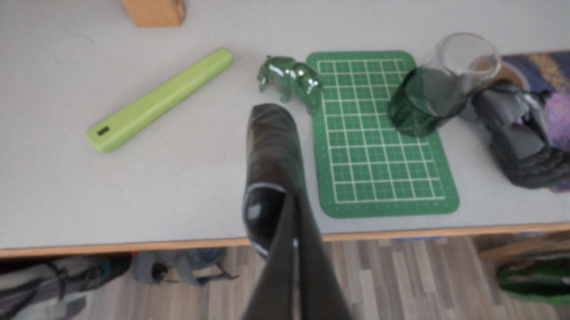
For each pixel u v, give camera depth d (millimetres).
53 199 301
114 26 413
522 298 1078
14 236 284
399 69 388
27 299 522
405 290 1155
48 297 586
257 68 385
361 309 1122
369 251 1217
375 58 396
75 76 372
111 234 287
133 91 364
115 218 294
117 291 1128
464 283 1172
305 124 349
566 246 852
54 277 585
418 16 438
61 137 333
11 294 493
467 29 428
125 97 360
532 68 394
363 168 323
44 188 306
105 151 316
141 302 1113
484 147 341
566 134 348
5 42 394
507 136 287
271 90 370
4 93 358
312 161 327
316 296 57
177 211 299
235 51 398
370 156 330
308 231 84
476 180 322
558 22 440
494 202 311
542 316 1126
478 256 1219
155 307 1107
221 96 364
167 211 298
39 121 341
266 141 159
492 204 310
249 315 51
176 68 382
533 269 1024
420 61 398
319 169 321
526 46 416
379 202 306
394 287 1159
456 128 352
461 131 350
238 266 1179
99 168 317
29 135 333
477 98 277
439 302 1139
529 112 299
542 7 454
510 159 298
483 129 352
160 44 400
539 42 420
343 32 419
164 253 833
